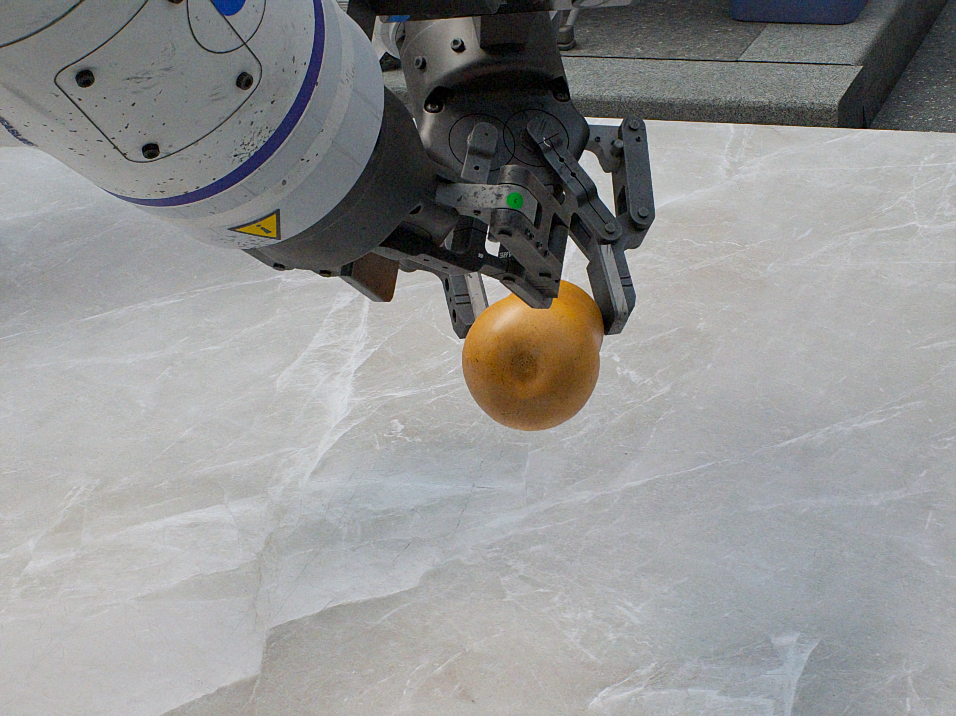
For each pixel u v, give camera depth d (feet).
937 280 5.230
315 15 2.420
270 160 2.420
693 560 4.112
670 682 3.744
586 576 4.086
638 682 3.750
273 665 3.880
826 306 5.136
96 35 2.139
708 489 4.361
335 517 4.362
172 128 2.299
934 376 4.756
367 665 3.859
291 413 4.810
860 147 6.113
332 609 4.041
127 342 5.228
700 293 5.257
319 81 2.431
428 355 5.040
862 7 14.841
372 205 2.662
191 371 5.050
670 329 5.078
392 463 4.559
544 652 3.857
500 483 4.445
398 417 4.755
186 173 2.377
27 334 5.314
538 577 4.094
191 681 3.851
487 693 3.752
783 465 4.431
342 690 3.792
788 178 5.929
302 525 4.342
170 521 4.395
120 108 2.240
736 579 4.038
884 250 5.422
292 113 2.401
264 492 4.481
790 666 3.763
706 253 5.484
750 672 3.755
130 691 3.835
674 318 5.134
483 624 3.956
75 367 5.116
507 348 3.150
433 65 3.552
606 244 3.524
